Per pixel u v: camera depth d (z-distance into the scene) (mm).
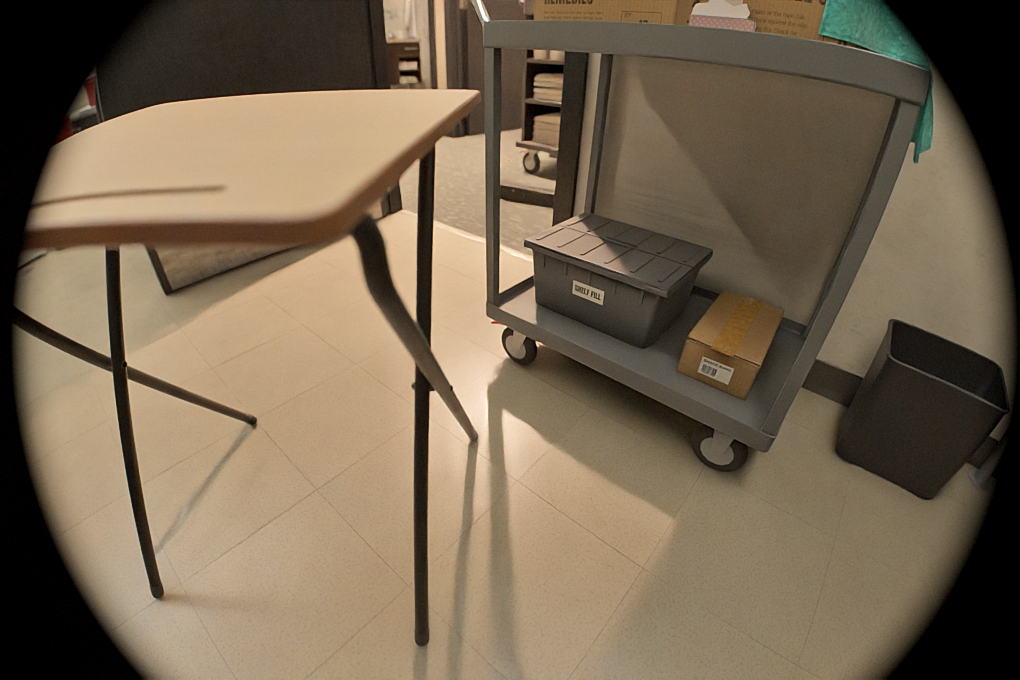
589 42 695
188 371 1197
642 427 1080
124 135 421
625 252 1070
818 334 671
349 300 1542
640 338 1051
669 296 946
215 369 1210
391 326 373
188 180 245
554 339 1068
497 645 673
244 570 747
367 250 294
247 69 1434
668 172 1214
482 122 4051
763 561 791
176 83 1275
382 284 313
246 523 826
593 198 1360
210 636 643
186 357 1249
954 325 896
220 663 610
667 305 1028
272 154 295
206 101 646
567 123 1328
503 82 4023
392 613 707
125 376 620
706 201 1182
